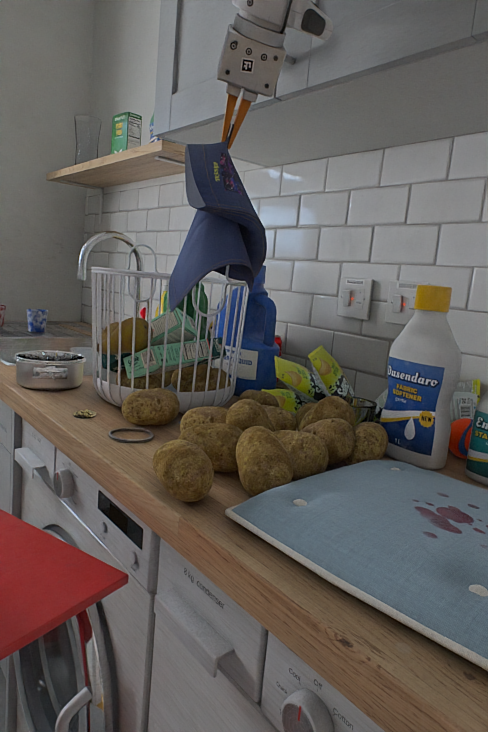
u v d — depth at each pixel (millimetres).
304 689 481
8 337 1663
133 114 1659
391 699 346
